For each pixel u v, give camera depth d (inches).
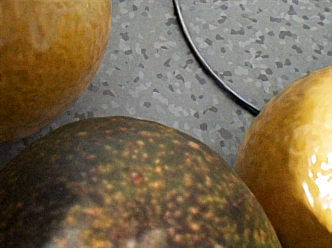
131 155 5.29
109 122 5.74
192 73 9.74
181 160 5.40
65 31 6.95
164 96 9.47
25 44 6.71
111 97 9.34
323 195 6.31
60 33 6.91
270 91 9.76
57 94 7.21
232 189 5.45
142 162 5.25
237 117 9.45
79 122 5.88
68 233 4.86
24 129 7.36
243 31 10.28
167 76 9.65
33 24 6.72
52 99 7.20
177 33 10.09
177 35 10.07
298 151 6.63
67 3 6.95
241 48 10.10
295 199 6.47
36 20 6.73
